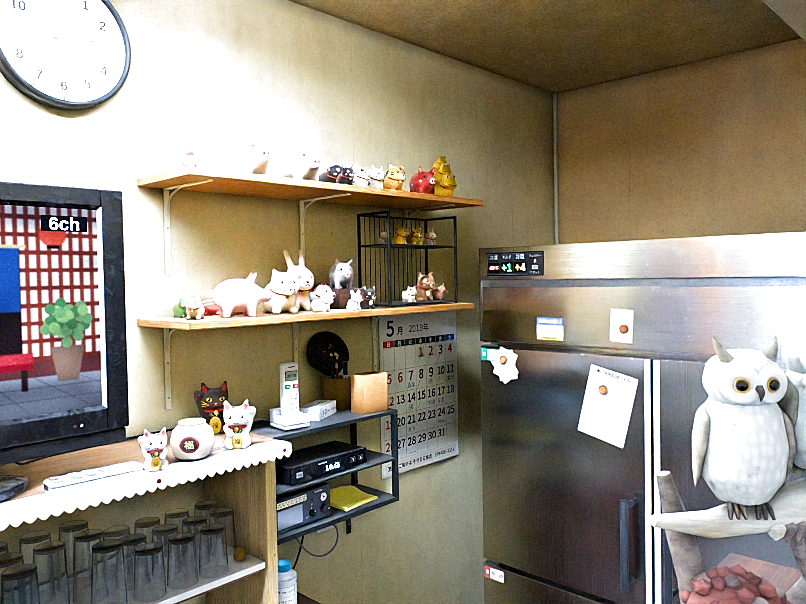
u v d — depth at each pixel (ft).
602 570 6.556
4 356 4.017
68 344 4.282
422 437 8.062
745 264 5.586
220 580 5.019
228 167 6.130
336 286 6.646
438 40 7.806
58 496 3.995
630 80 9.412
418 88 8.001
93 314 4.394
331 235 7.028
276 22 6.507
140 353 5.538
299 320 5.660
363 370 7.372
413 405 7.938
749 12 7.128
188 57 5.837
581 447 6.671
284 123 6.583
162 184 5.428
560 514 6.859
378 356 7.538
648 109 9.248
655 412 6.137
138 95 5.514
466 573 8.724
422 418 8.056
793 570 2.773
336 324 7.084
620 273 6.345
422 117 8.055
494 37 7.741
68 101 4.994
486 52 8.258
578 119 9.982
